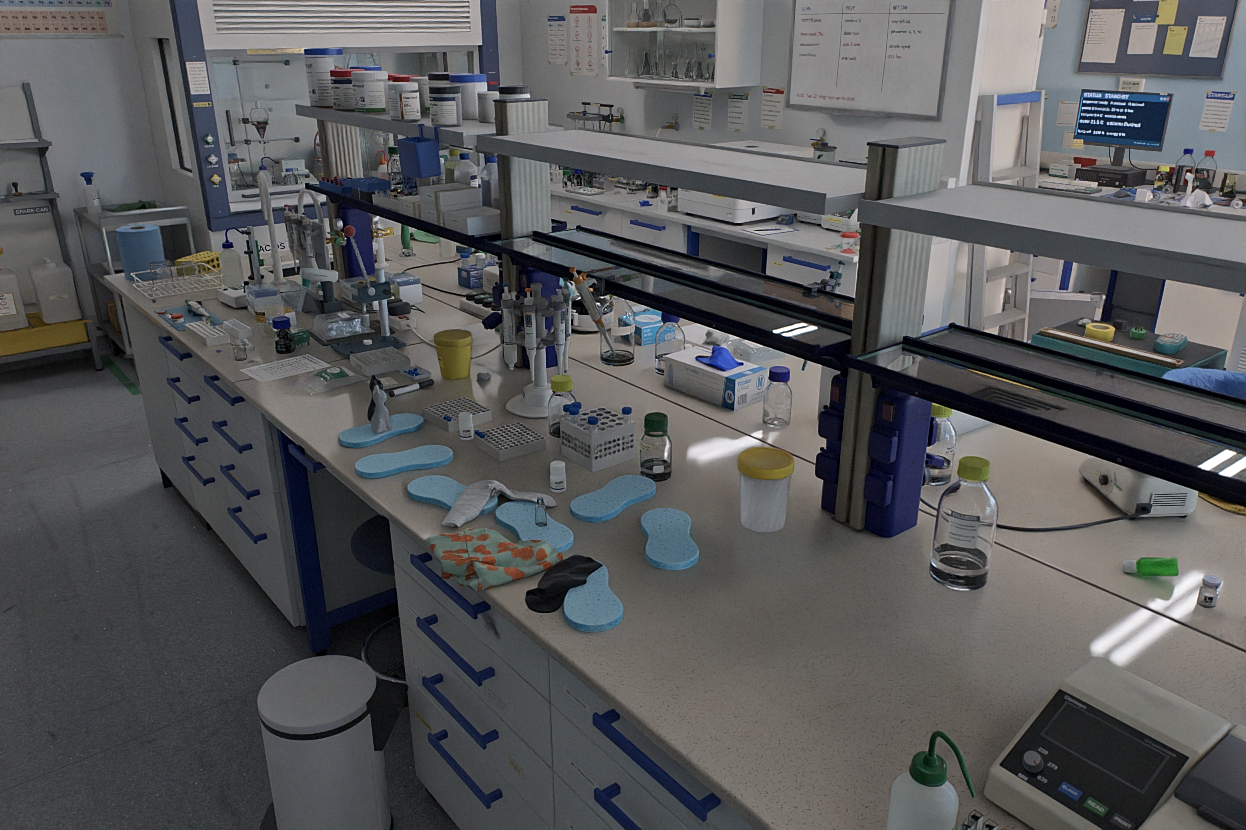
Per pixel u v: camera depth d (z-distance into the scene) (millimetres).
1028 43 4464
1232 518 1963
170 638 3124
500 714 1896
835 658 1536
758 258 5393
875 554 1834
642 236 5242
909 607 1669
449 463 2213
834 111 4799
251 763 2599
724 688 1468
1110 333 4098
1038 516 1972
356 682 2224
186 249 5607
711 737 1368
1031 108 4573
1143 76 5788
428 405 2546
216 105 4984
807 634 1596
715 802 1353
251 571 3242
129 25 5365
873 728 1385
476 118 2948
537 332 2444
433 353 2942
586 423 2430
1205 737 1196
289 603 2954
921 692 1459
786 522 1950
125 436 4636
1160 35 5671
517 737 1858
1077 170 5853
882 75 4591
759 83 5208
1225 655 1543
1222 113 5526
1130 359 3911
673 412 2497
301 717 2113
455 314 3330
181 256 5733
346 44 5253
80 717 2774
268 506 2878
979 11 4156
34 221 5351
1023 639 1583
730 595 1704
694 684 1477
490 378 2736
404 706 2715
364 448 2292
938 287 4574
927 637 1588
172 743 2672
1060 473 2158
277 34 5023
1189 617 1641
